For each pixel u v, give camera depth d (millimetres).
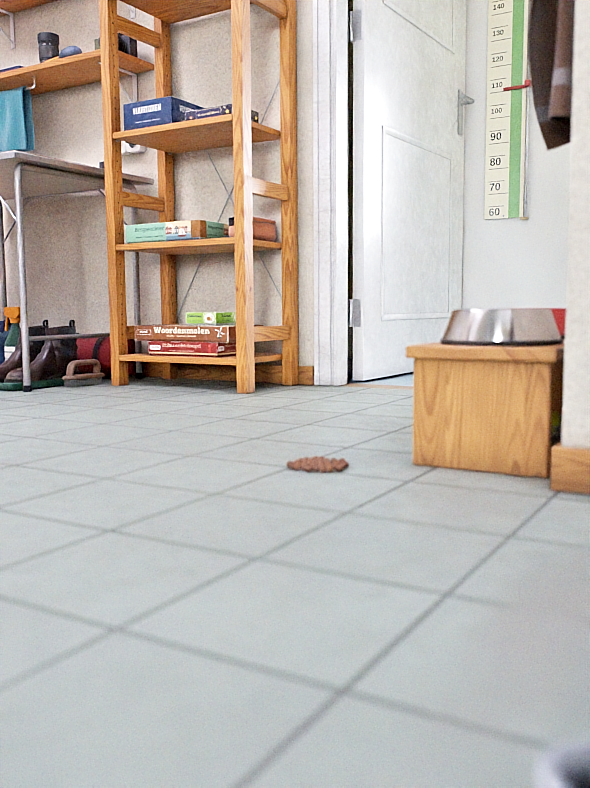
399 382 2576
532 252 3150
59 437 1536
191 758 441
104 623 630
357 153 2491
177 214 2733
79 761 439
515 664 553
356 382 2587
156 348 2478
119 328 2516
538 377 1130
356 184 2504
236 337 2275
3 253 3105
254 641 594
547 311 1207
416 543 835
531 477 1149
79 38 2884
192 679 534
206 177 2655
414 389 1230
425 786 414
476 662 556
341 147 2421
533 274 3156
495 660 559
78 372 2675
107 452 1373
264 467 1235
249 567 763
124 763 437
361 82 2460
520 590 696
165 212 2684
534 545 825
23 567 768
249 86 2210
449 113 3043
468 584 712
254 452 1362
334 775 424
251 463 1267
